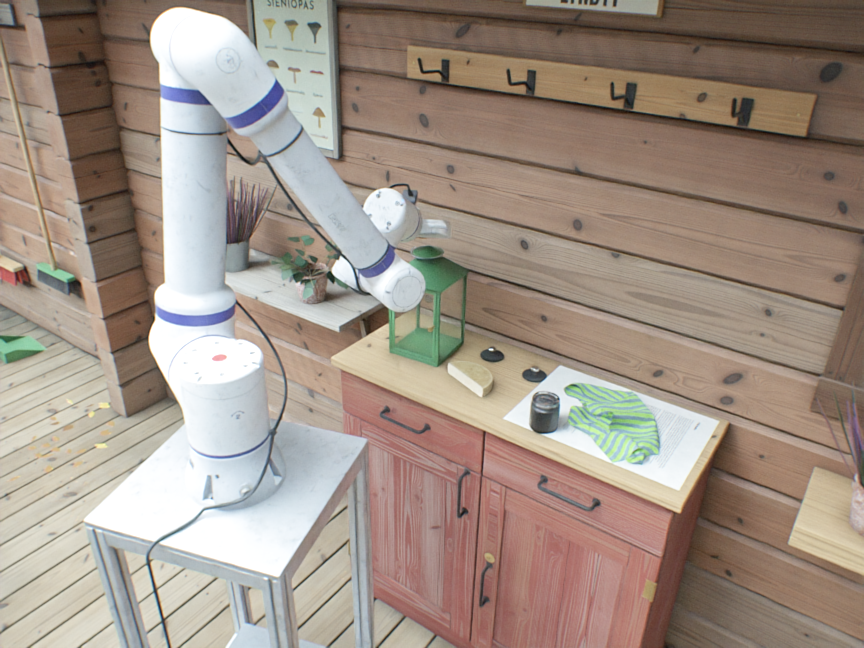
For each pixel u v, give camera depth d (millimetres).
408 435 1833
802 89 1322
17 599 2229
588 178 1658
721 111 1404
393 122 1912
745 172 1438
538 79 1604
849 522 1423
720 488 1749
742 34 1347
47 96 2480
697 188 1507
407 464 1888
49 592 2258
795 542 1385
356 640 1838
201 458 1332
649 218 1595
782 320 1506
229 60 1099
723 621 1896
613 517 1538
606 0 1457
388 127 1928
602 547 1590
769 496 1681
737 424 1660
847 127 1302
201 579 2328
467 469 1749
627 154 1568
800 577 1710
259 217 2390
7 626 2139
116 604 1429
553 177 1698
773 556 1733
